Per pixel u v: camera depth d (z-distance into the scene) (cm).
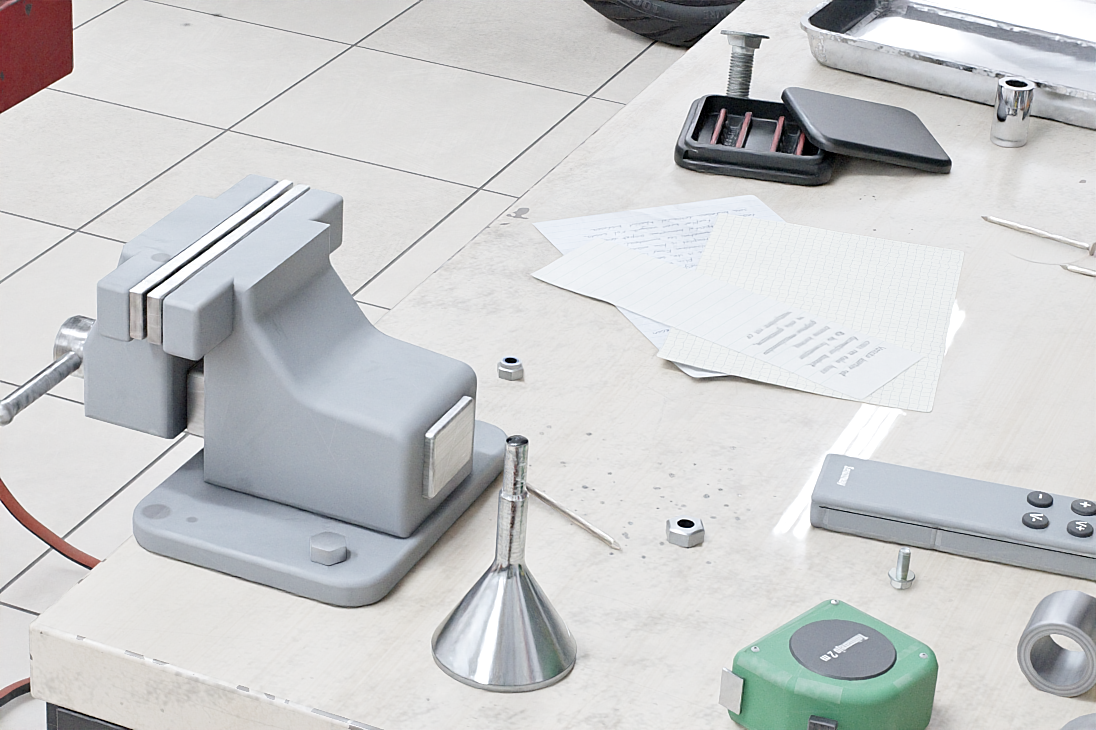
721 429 136.9
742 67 174.7
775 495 131.3
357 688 114.4
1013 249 159.0
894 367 144.0
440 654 116.0
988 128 175.8
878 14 193.6
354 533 122.9
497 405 137.7
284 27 431.4
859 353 145.1
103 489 299.2
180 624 117.9
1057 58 187.8
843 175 167.3
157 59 415.6
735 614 121.5
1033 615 117.9
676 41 431.6
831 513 127.8
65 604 118.8
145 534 122.6
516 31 436.4
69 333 129.4
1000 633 121.4
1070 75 185.0
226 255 122.6
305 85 409.9
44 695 118.6
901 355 145.3
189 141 387.9
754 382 141.7
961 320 150.0
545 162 389.2
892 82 182.1
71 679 117.5
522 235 156.4
